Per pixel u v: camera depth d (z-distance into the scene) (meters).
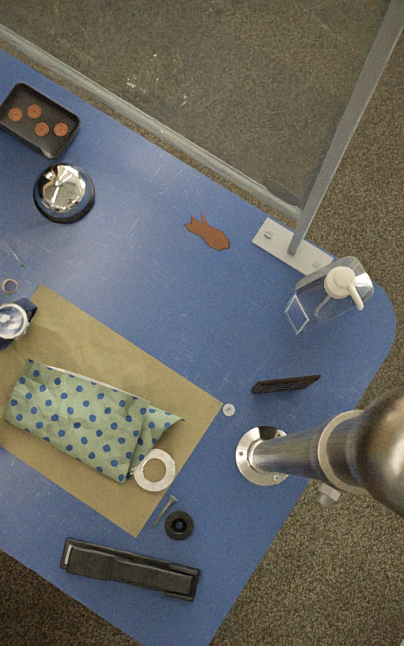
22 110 1.309
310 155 2.253
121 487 1.238
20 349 1.265
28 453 1.245
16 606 2.110
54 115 1.308
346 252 2.219
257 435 1.241
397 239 2.222
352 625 2.098
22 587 2.116
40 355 1.263
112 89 2.280
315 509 2.135
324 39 2.294
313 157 2.252
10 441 1.247
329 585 2.111
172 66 2.287
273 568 2.117
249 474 1.234
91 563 1.175
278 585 2.112
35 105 1.308
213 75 2.283
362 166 2.248
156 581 1.184
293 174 2.247
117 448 1.222
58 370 1.240
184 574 1.189
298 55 2.289
